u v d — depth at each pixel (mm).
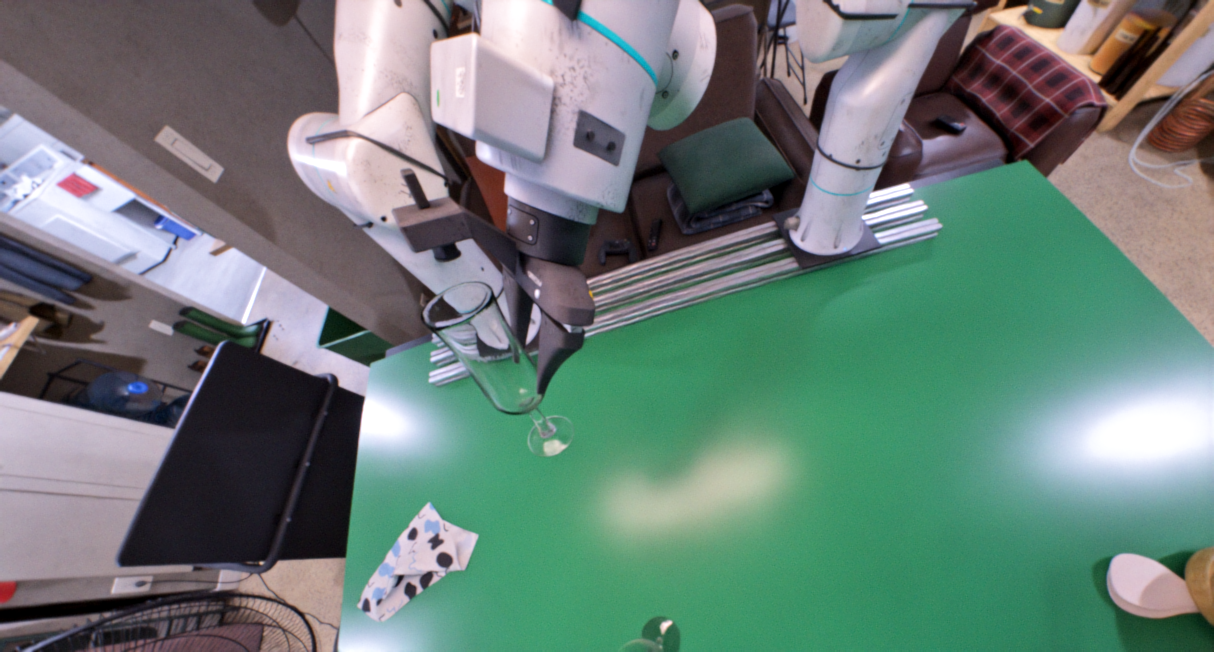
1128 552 431
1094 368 520
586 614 546
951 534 485
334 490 1157
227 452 870
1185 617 394
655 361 683
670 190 1309
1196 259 1314
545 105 139
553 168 162
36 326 1504
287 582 1629
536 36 130
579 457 643
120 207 3103
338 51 299
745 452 587
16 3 485
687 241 1296
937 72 1306
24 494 1231
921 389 565
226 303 2745
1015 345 559
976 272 619
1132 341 522
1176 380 489
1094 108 999
